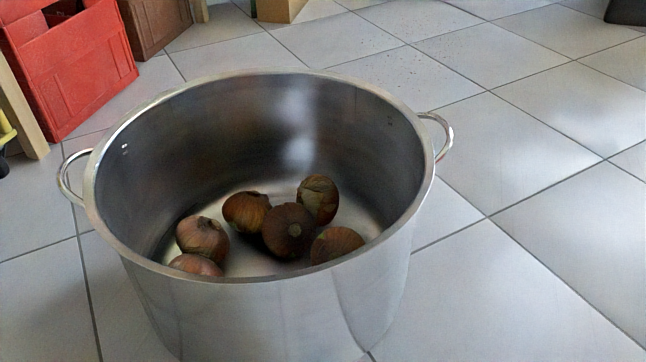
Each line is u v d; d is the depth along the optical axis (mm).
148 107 589
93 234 730
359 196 741
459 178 811
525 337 572
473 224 725
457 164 841
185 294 407
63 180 478
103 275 666
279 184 789
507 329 582
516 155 857
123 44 1057
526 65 1133
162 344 579
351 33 1316
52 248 709
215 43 1287
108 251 701
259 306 403
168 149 643
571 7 1424
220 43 1286
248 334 432
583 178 802
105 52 1008
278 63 1182
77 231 737
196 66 1180
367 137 656
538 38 1253
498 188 788
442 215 741
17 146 924
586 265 656
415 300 619
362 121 648
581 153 856
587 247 682
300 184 710
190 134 664
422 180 463
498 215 738
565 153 857
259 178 780
